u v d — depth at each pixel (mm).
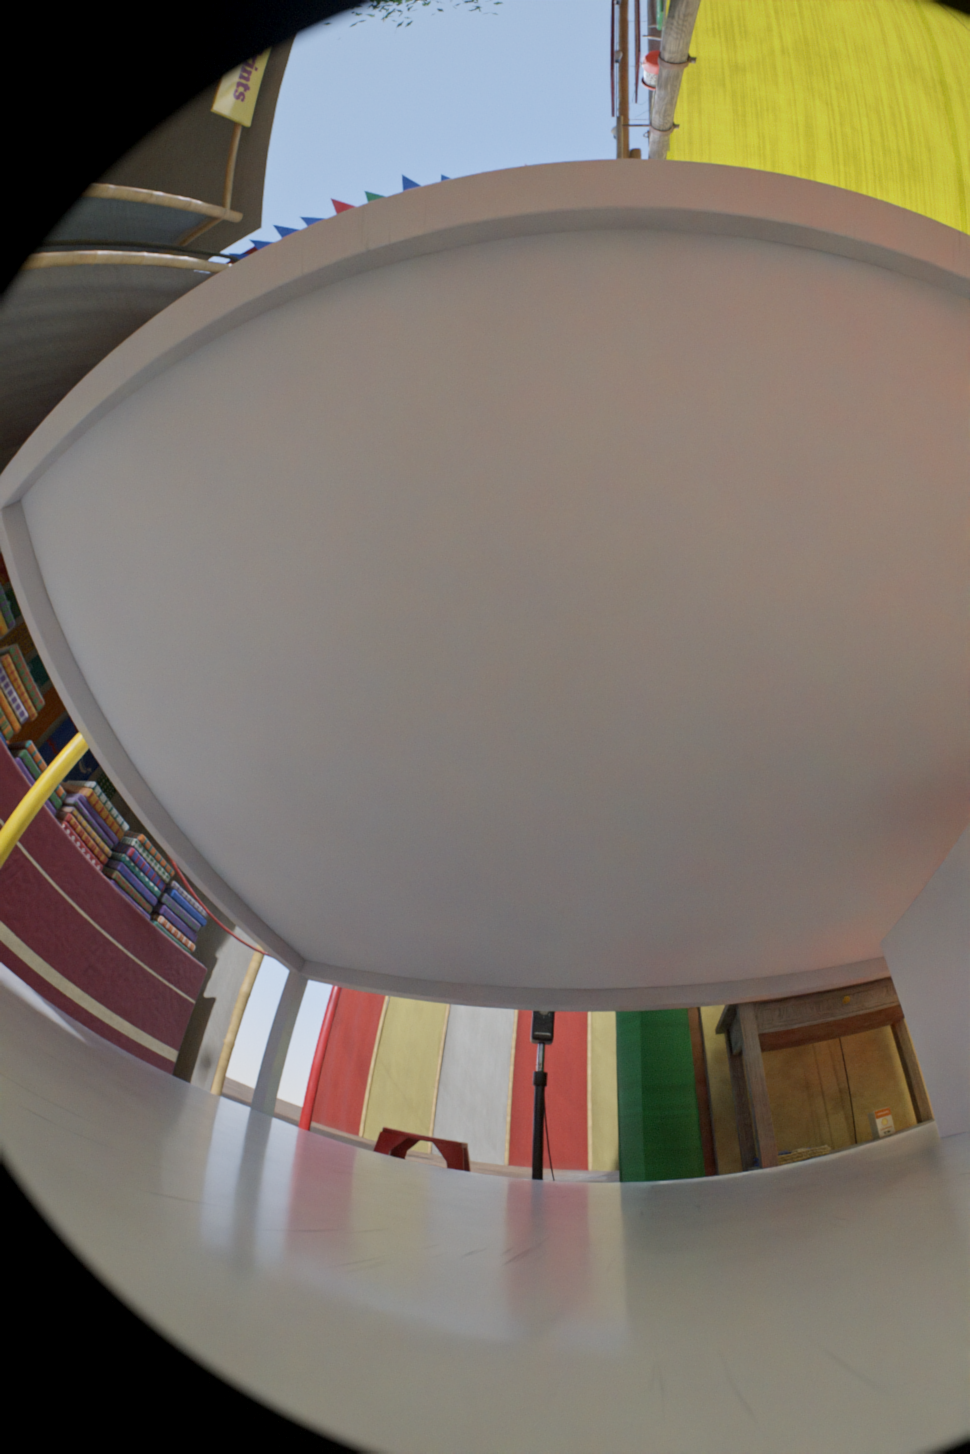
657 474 322
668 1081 1057
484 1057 6144
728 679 444
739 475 324
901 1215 118
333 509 308
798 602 396
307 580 343
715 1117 1303
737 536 356
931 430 293
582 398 281
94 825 972
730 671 439
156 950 1121
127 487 230
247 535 303
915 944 489
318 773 491
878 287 219
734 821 578
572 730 472
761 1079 1091
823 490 332
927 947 462
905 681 456
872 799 573
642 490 330
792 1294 66
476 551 349
